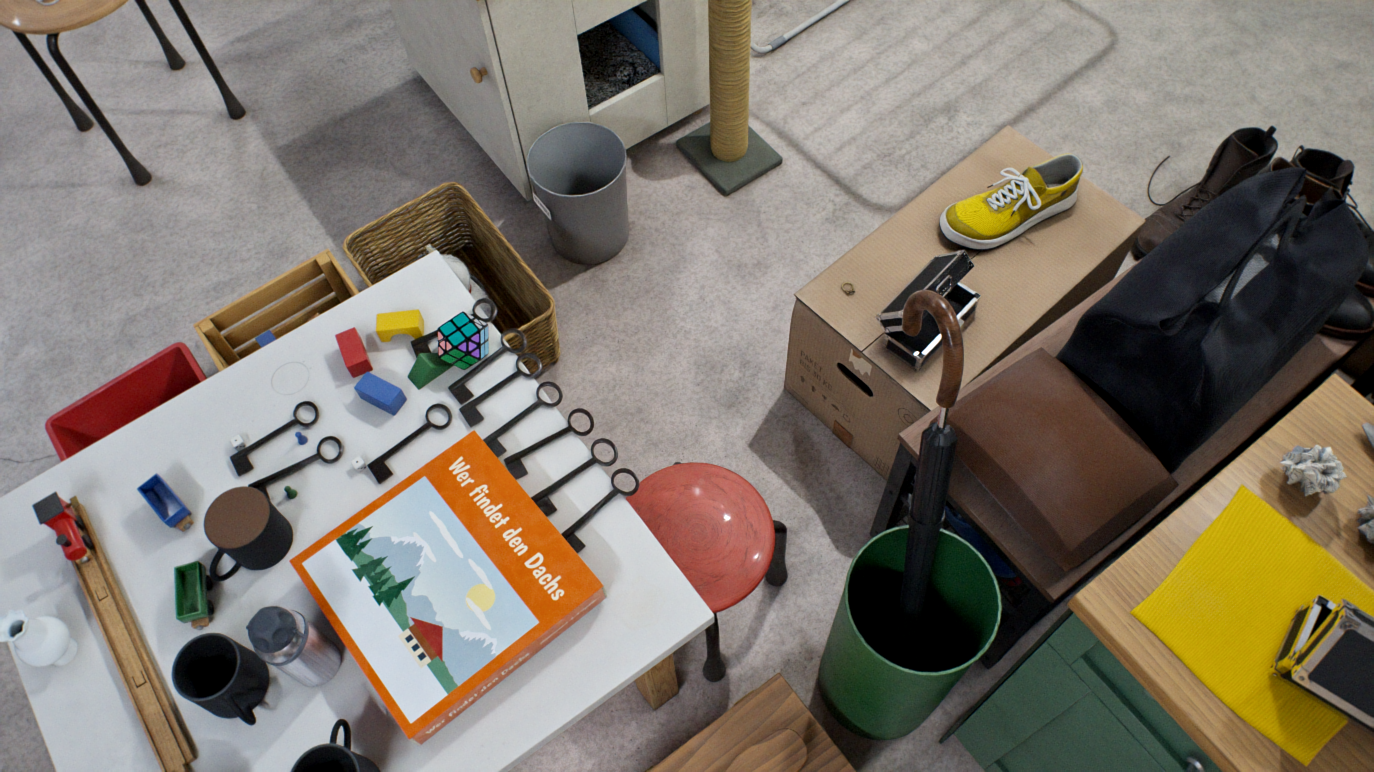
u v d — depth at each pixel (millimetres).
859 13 2629
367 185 2374
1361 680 832
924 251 1823
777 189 2336
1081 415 1421
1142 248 2184
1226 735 901
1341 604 847
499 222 2307
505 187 2359
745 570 1577
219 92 2547
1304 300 1383
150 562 1382
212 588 1362
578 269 2235
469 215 2156
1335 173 2089
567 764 1714
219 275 2253
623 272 2228
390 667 1245
